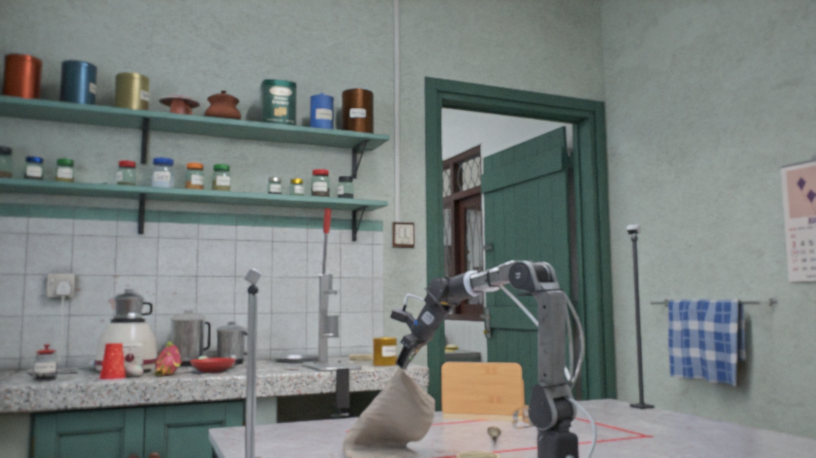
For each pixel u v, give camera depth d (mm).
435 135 3134
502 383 2061
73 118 2453
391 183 3032
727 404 2794
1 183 2239
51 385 1890
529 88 3397
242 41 2826
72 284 2428
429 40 3193
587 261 3502
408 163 3077
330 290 2369
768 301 2600
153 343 2267
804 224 2497
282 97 2667
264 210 2786
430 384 2986
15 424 1879
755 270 2695
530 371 3866
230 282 2690
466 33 3281
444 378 2103
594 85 3571
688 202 3030
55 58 2529
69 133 2520
